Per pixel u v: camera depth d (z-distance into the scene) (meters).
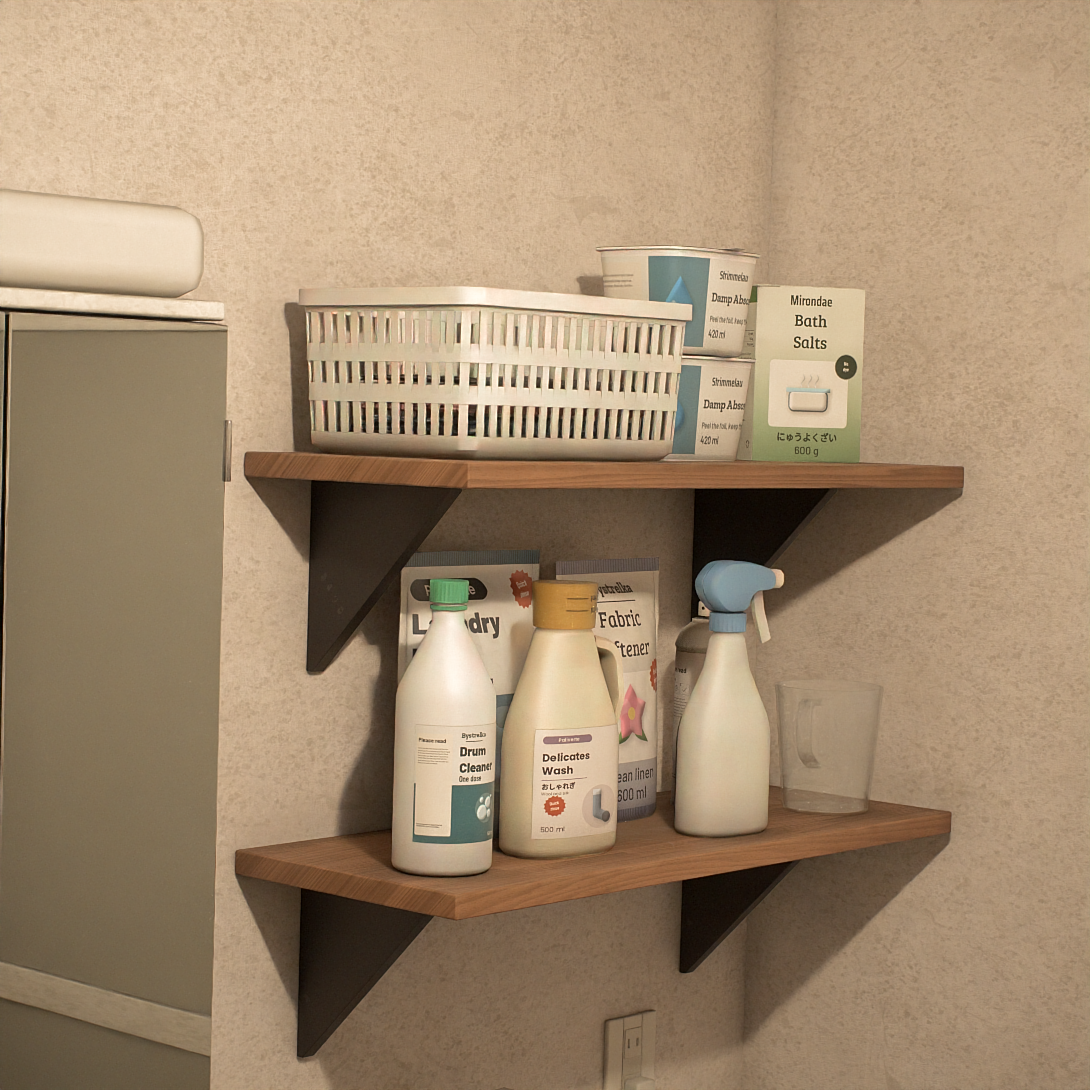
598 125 2.370
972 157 2.409
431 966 2.266
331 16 2.120
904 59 2.458
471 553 2.189
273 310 2.090
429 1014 2.268
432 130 2.213
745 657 2.243
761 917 2.588
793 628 2.556
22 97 1.899
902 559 2.468
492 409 1.971
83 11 1.935
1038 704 2.371
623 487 2.039
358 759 2.187
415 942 2.250
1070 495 2.345
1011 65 2.380
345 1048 2.194
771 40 2.554
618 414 2.108
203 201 2.031
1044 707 2.366
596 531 2.398
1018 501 2.382
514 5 2.280
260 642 2.099
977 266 2.408
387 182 2.177
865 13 2.488
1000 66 2.388
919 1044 2.463
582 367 2.044
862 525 2.499
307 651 2.135
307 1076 2.163
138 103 1.978
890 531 2.477
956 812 2.432
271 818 2.118
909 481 2.330
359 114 2.149
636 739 2.297
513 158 2.289
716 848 2.163
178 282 1.816
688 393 2.221
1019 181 2.376
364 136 2.155
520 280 2.304
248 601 2.087
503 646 2.190
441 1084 2.284
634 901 2.467
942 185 2.432
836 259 2.515
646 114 2.420
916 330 2.454
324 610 2.120
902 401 2.466
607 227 2.387
